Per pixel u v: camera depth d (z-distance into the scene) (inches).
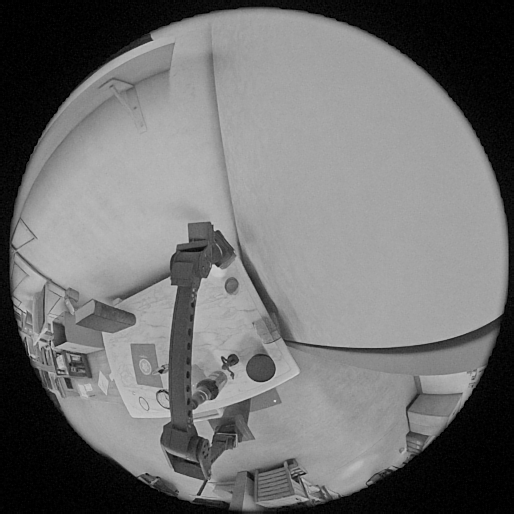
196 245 13.14
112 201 12.43
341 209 4.84
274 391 41.41
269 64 2.79
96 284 19.31
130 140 8.70
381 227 3.57
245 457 25.30
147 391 15.33
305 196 6.41
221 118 10.14
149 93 5.67
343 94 2.09
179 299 10.41
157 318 21.68
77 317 11.06
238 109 7.07
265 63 2.85
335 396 38.89
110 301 25.46
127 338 19.39
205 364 18.92
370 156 2.80
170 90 6.64
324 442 27.61
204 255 12.31
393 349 4.46
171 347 8.54
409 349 3.47
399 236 3.07
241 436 15.30
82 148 4.92
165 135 10.71
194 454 3.62
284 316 21.11
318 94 2.70
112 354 17.27
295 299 13.69
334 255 6.32
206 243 13.35
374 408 32.26
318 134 3.89
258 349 20.21
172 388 6.96
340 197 4.62
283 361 19.34
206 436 30.43
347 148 3.30
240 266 26.20
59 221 7.29
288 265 11.94
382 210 3.31
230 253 18.21
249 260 28.55
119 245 17.77
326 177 4.74
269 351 20.07
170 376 7.42
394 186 2.61
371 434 23.90
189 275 10.93
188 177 16.63
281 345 20.52
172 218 20.40
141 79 3.43
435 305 2.20
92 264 16.04
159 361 18.38
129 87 3.41
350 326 6.89
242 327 21.68
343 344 8.15
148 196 15.41
